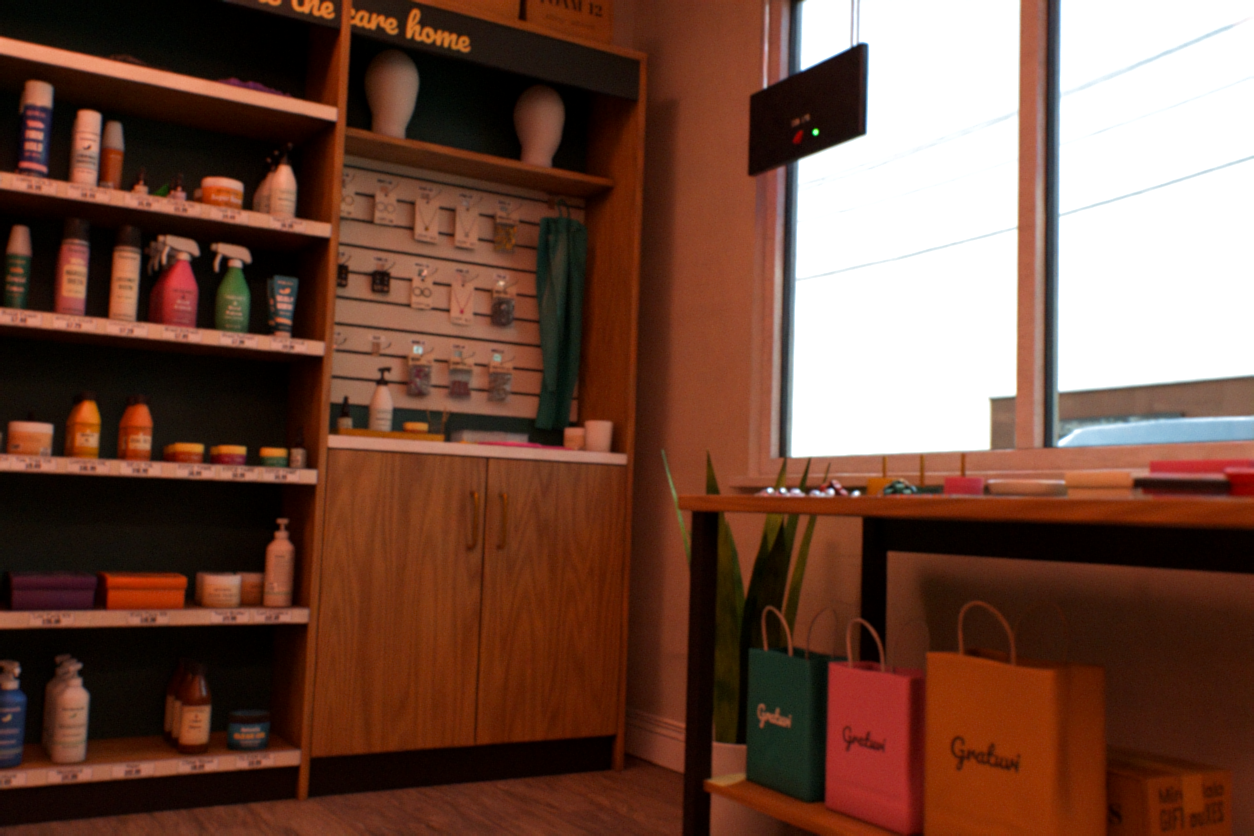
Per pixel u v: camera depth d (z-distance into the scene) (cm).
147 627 305.1
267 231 302.0
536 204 367.3
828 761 208.5
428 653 308.8
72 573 283.8
